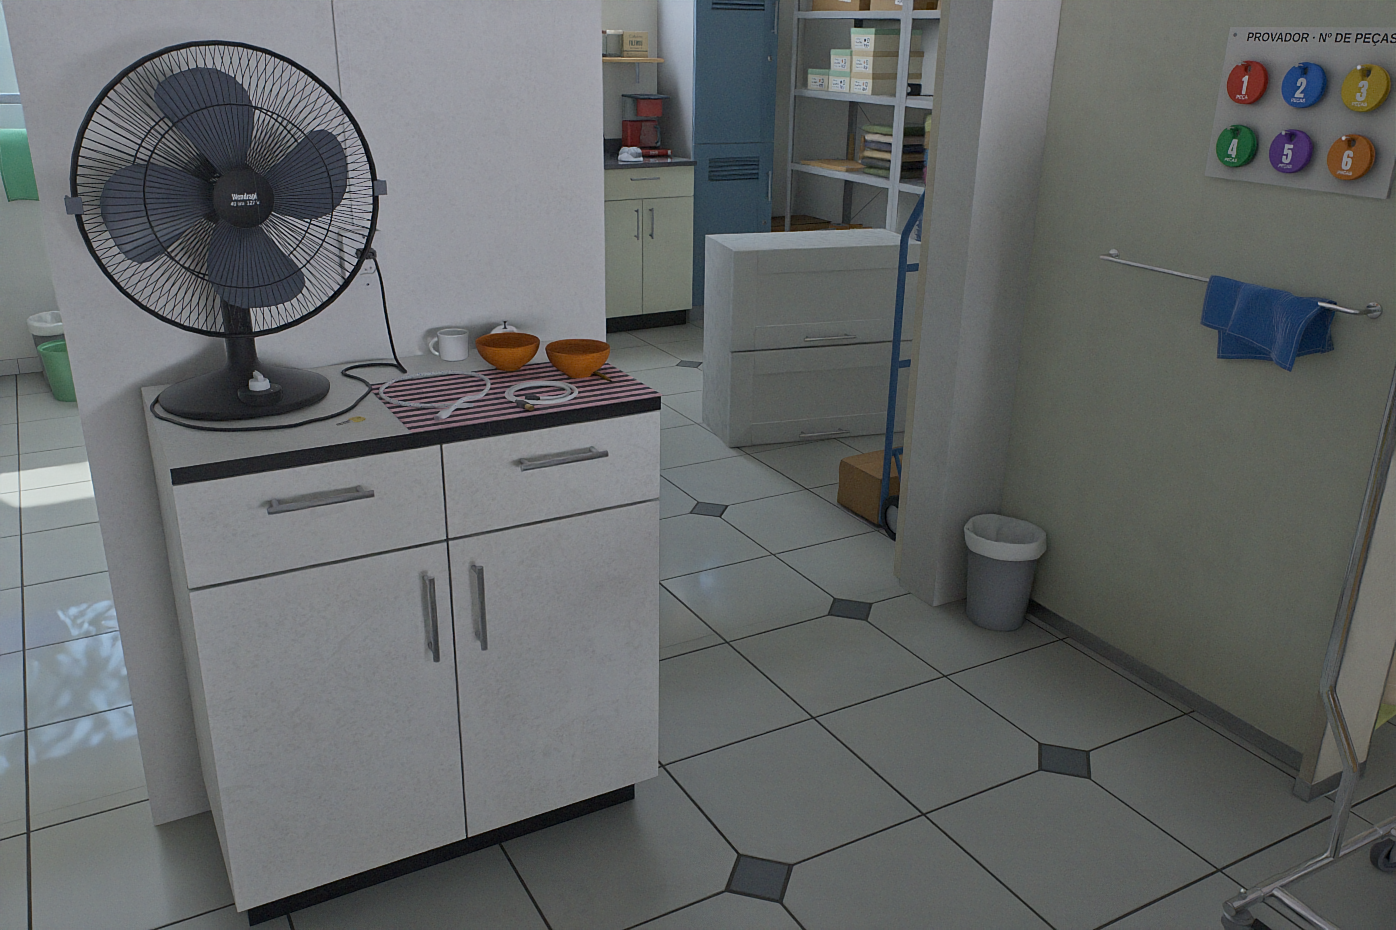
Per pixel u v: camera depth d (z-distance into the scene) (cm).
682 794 242.1
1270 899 216.4
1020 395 310.3
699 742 259.8
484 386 206.8
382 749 199.1
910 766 252.9
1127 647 291.6
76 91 184.8
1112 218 274.4
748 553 354.0
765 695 278.7
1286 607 250.4
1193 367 261.2
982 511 320.9
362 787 199.5
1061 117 283.1
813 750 257.8
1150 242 266.1
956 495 313.8
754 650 298.8
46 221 188.4
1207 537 265.3
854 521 378.7
